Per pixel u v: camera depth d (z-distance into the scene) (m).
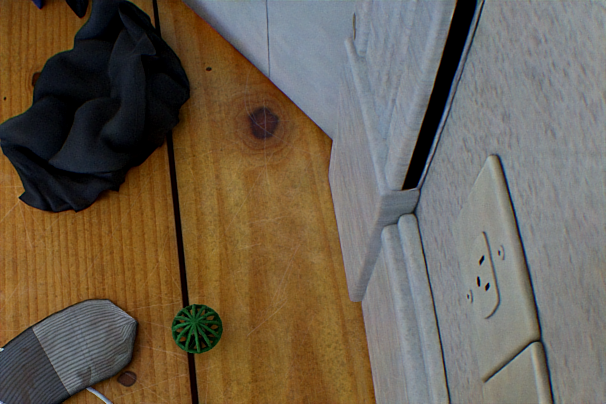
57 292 0.715
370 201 0.508
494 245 0.322
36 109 0.683
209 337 0.677
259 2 0.625
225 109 0.743
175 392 0.674
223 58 0.760
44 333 0.690
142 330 0.694
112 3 0.711
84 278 0.715
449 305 0.437
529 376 0.294
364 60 0.497
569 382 0.264
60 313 0.694
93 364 0.678
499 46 0.284
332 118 0.669
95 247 0.722
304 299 0.680
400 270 0.495
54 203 0.723
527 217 0.291
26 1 0.818
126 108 0.679
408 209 0.487
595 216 0.224
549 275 0.275
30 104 0.777
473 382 0.401
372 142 0.481
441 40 0.316
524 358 0.298
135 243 0.717
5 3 0.822
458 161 0.378
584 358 0.248
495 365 0.340
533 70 0.254
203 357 0.679
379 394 0.625
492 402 0.349
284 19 0.610
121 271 0.712
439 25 0.306
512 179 0.302
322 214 0.699
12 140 0.688
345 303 0.674
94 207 0.733
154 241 0.715
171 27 0.779
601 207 0.218
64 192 0.715
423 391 0.472
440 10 0.296
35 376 0.681
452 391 0.449
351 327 0.667
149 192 0.729
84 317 0.689
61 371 0.680
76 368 0.679
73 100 0.739
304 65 0.641
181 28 0.777
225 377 0.672
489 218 0.323
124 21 0.706
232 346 0.678
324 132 0.721
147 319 0.696
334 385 0.656
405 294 0.490
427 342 0.466
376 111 0.479
